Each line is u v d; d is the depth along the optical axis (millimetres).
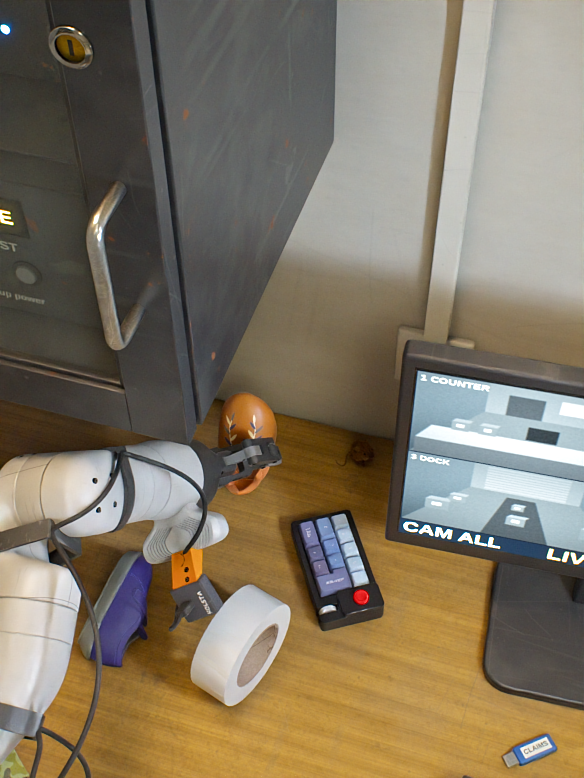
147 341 736
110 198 625
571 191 1011
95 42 565
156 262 675
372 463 1336
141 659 1174
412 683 1153
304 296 1222
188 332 751
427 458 1007
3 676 831
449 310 1148
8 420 1386
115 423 821
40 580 859
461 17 899
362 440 1359
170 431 807
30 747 1113
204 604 1020
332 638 1187
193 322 750
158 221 649
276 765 1098
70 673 1165
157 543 1051
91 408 816
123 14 547
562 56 915
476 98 950
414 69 967
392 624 1197
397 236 1116
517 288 1118
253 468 1131
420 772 1092
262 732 1120
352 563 1215
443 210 1052
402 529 1103
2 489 900
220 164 730
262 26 751
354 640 1185
